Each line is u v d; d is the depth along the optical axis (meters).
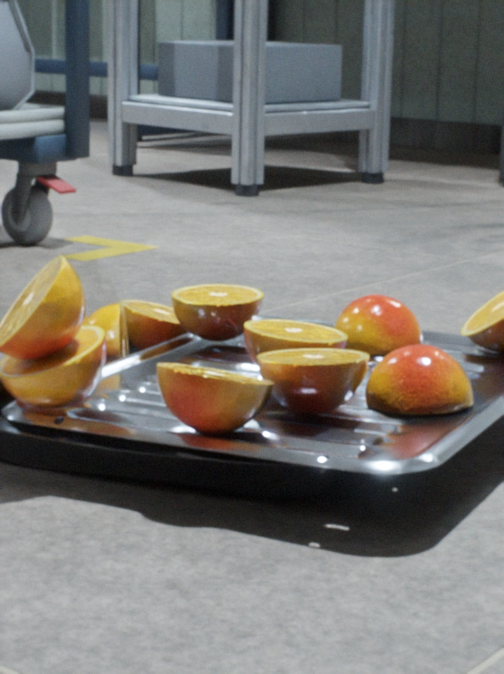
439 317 1.533
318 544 0.882
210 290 1.216
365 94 2.639
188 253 1.889
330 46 2.604
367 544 0.883
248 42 2.386
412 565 0.852
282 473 0.936
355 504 0.953
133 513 0.928
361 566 0.848
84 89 1.859
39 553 0.858
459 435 0.927
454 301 1.618
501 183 2.715
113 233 2.037
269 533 0.898
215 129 2.479
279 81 2.533
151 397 1.046
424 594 0.810
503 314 1.138
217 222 2.159
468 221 2.224
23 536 0.884
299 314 1.533
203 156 3.075
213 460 0.922
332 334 1.073
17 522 0.908
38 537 0.883
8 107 1.820
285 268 1.797
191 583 0.818
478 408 1.006
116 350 1.155
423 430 0.953
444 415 0.989
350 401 1.036
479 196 2.521
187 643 0.742
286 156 3.111
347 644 0.745
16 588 0.806
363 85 2.640
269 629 0.760
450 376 0.992
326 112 2.541
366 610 0.787
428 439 0.932
